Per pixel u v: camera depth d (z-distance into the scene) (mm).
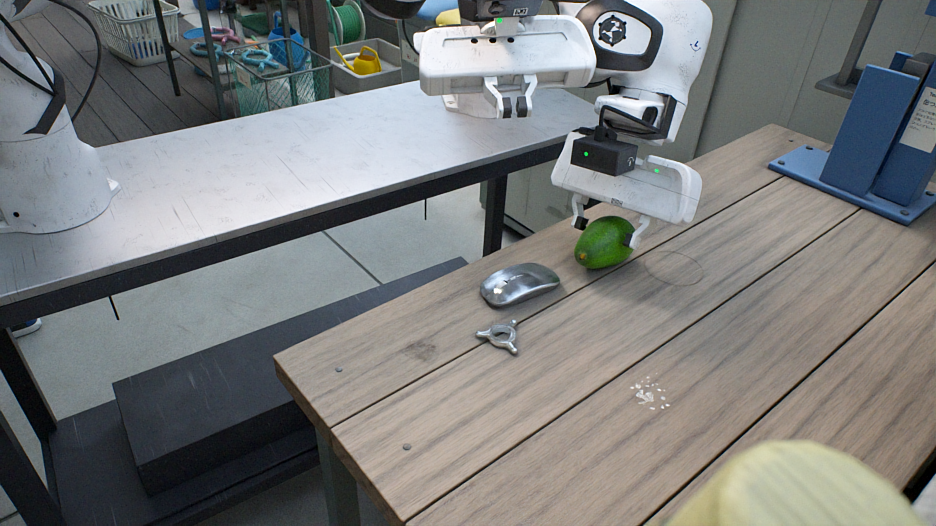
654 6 794
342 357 742
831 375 737
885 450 654
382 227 2435
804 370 743
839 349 773
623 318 808
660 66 799
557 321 801
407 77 3148
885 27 1252
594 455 641
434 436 654
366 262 2254
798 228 987
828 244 954
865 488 70
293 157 1157
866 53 1293
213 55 2737
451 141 1225
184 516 1236
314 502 1497
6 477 972
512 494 603
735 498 67
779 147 1214
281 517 1464
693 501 78
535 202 2223
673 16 790
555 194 2129
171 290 2105
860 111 998
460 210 2546
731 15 1466
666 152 1724
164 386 1353
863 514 67
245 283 2143
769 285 870
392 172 1121
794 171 1111
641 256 918
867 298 853
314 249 2309
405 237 2384
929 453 653
